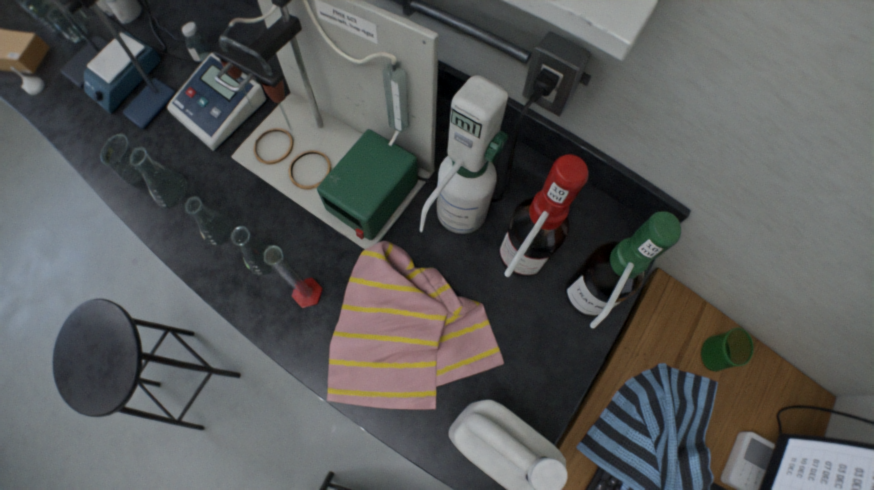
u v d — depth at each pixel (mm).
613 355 922
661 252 540
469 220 779
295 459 1518
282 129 883
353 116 847
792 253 666
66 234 1772
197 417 1548
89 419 1509
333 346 760
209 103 875
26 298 1663
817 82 425
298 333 773
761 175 595
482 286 807
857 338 699
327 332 775
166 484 1451
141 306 1677
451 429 671
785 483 666
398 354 754
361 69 688
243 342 1649
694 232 814
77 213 1808
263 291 795
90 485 1422
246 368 1618
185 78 955
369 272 773
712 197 709
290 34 627
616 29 341
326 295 796
